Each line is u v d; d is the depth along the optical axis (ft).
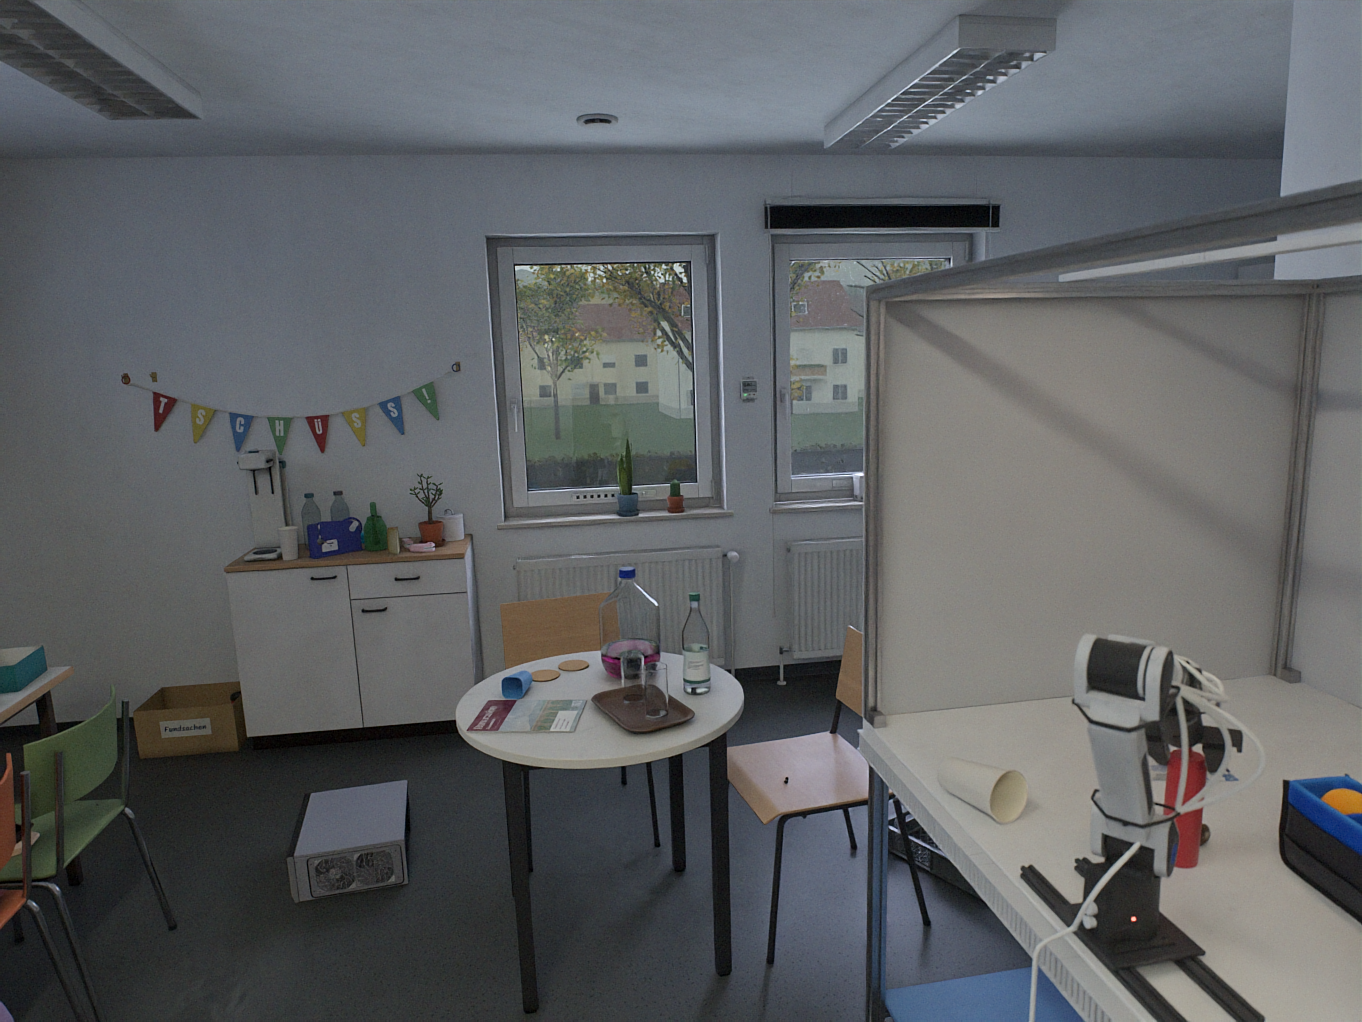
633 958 8.273
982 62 8.733
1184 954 3.610
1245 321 6.264
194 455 13.331
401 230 13.220
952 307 5.883
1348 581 6.197
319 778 12.087
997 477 6.150
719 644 14.638
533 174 13.361
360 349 13.426
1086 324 6.064
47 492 13.107
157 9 7.415
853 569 14.745
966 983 6.729
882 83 10.055
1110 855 3.715
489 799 11.381
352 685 12.874
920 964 8.060
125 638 13.641
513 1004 7.716
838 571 14.728
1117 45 9.113
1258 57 9.574
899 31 8.575
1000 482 6.161
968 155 14.279
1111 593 6.462
